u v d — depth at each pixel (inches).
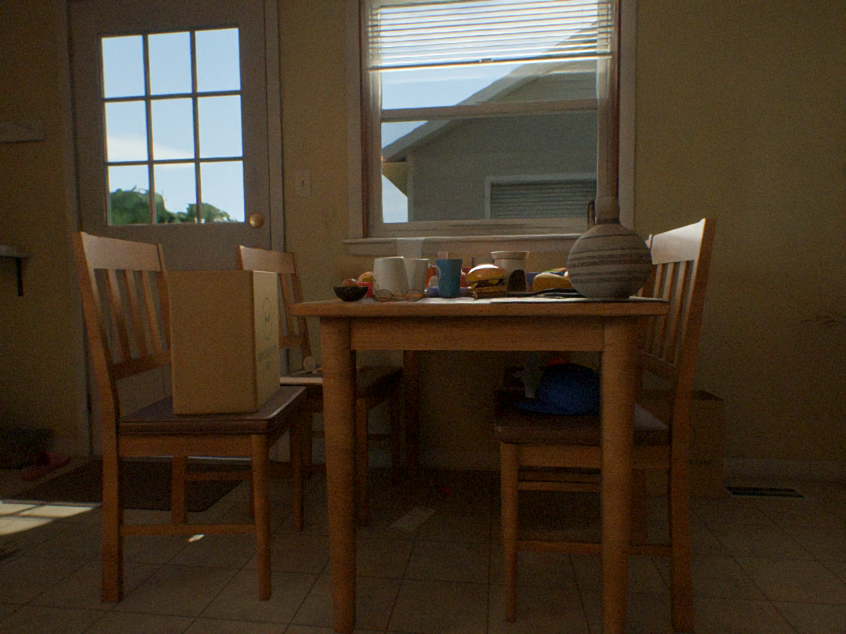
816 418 86.22
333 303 45.79
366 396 70.47
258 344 57.39
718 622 51.14
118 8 96.43
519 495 82.23
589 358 90.09
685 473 48.66
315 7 91.93
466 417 93.41
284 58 93.20
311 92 93.00
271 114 93.58
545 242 89.38
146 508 78.42
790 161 84.17
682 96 85.52
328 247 94.47
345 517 49.10
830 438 86.16
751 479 87.78
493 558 63.48
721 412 79.24
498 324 46.11
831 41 82.32
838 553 63.79
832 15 82.06
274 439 58.33
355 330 47.74
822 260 84.55
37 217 101.18
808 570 60.13
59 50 97.76
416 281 55.74
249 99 94.50
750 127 84.57
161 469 95.18
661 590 56.54
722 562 62.03
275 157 94.01
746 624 50.80
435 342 46.91
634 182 87.31
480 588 57.26
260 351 58.27
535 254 90.06
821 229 84.27
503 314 43.87
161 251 68.95
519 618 52.07
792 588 56.65
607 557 46.37
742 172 85.16
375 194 95.51
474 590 56.90
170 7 95.20
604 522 46.30
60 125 99.34
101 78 98.28
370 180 95.22
